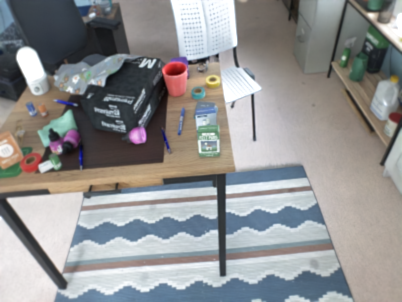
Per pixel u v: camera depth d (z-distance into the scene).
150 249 1.600
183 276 1.489
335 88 2.505
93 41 2.122
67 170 0.976
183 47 1.852
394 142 1.779
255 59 2.917
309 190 1.801
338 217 1.669
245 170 1.949
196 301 1.404
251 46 3.103
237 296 1.408
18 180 0.960
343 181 1.838
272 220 1.676
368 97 2.160
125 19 3.808
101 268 1.544
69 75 1.240
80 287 1.483
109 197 1.859
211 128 0.923
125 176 0.946
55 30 1.862
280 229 1.634
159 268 1.524
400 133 1.632
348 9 2.346
